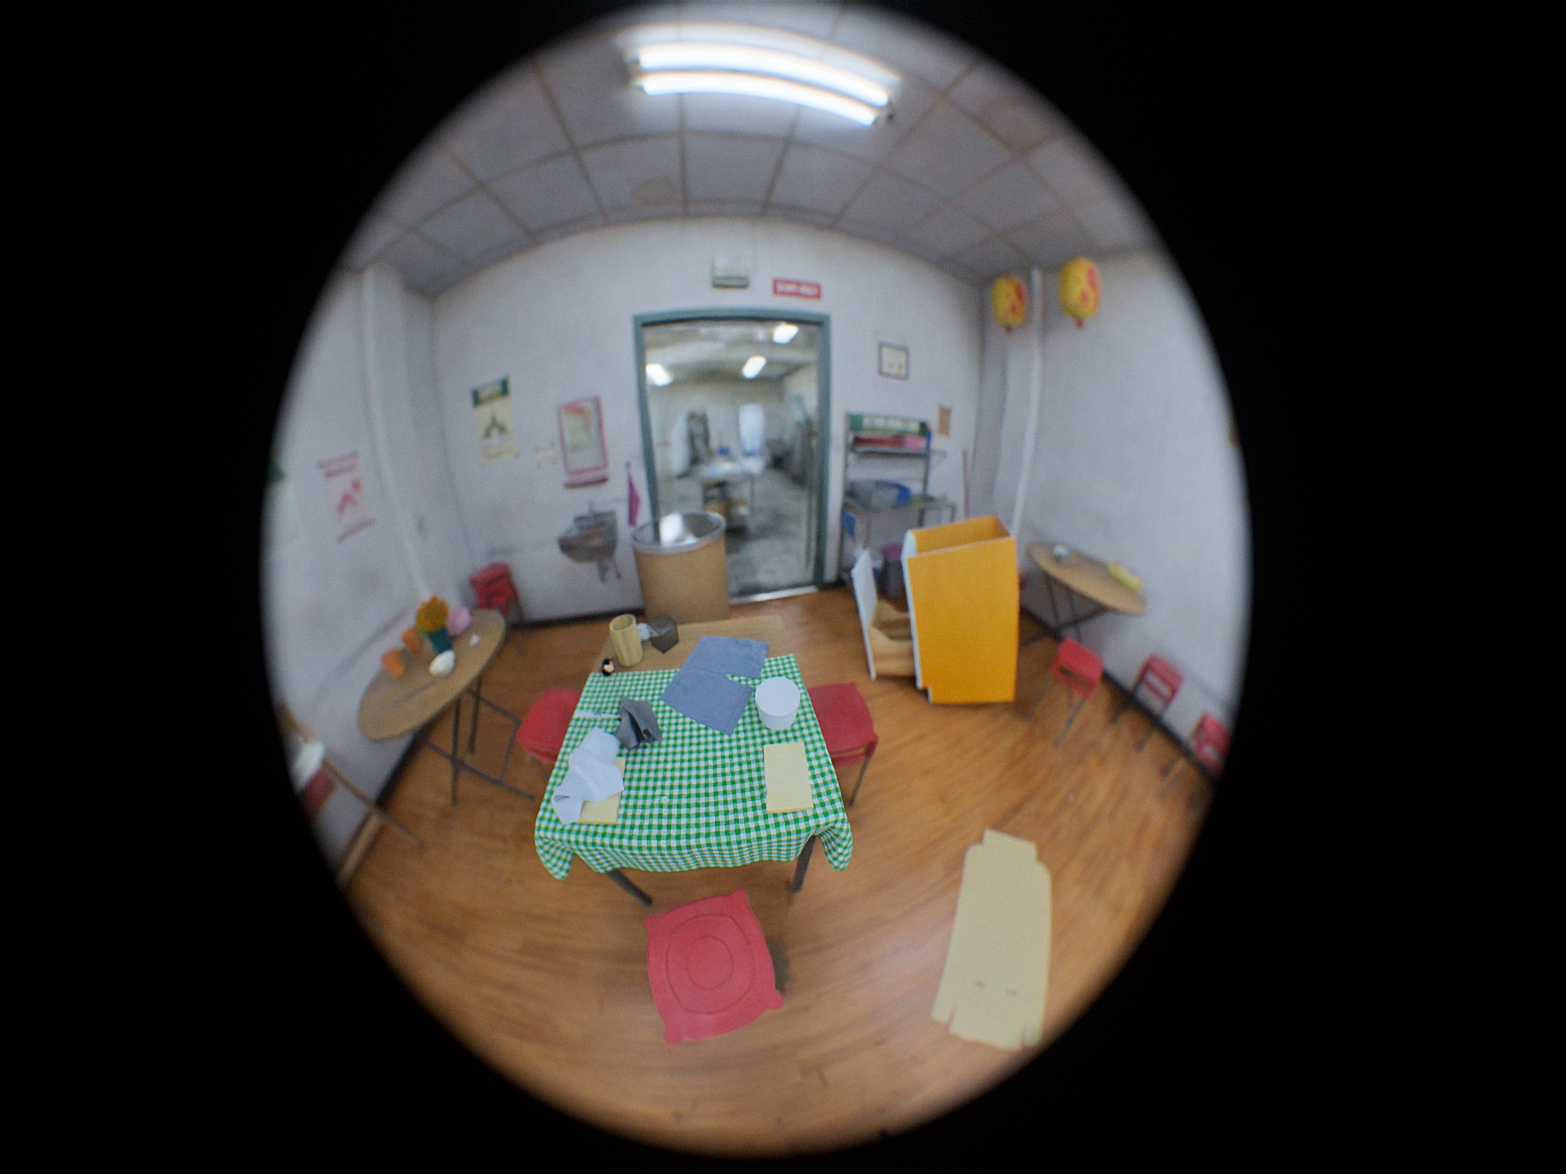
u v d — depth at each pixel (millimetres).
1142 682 889
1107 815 617
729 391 9364
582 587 2326
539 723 966
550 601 2303
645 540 1450
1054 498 1725
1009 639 1167
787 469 8141
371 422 793
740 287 1712
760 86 498
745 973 388
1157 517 833
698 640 1014
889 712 1549
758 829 481
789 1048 374
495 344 1425
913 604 1448
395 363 836
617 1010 431
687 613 1518
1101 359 1013
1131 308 637
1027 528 2058
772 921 746
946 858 824
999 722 1320
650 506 2195
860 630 2244
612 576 2351
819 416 2291
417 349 1061
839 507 2533
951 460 2574
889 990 481
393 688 631
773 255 1645
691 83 443
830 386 2105
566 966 507
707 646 982
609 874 604
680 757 626
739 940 453
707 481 7040
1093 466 1306
